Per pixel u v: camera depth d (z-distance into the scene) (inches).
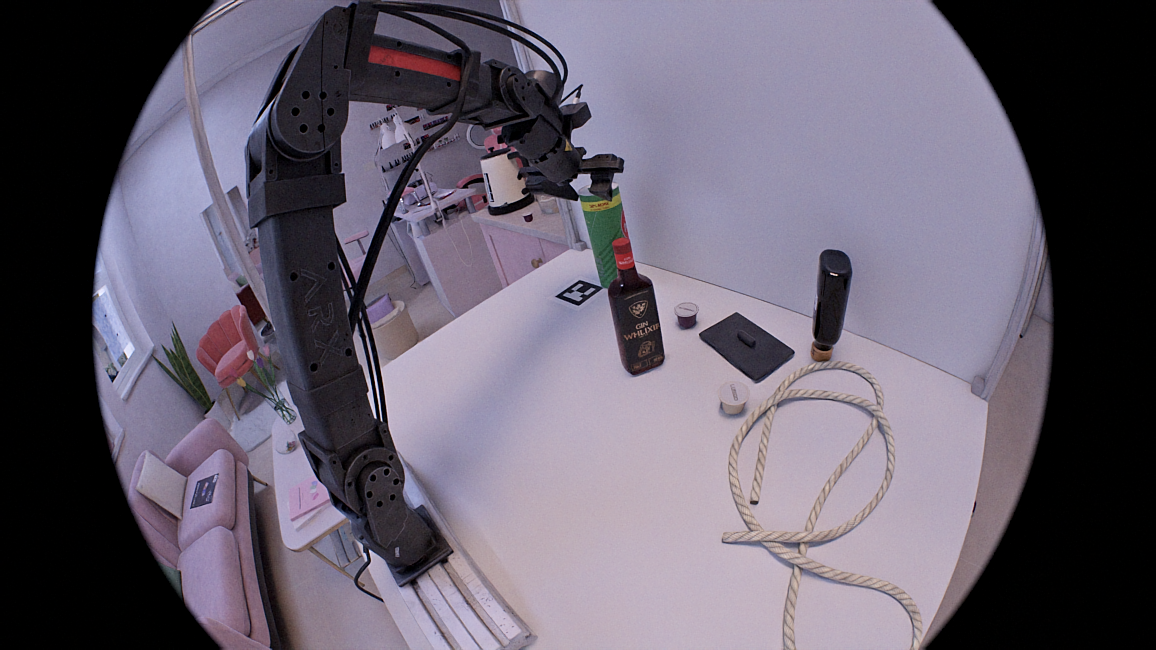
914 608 5.40
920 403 12.23
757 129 15.92
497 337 25.35
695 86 16.99
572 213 31.86
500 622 9.29
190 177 72.59
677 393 17.85
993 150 6.00
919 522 8.21
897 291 13.93
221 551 30.59
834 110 12.10
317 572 45.16
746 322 19.97
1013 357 36.89
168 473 37.90
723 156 18.48
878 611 6.46
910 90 8.35
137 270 59.53
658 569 11.23
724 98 16.21
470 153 146.56
